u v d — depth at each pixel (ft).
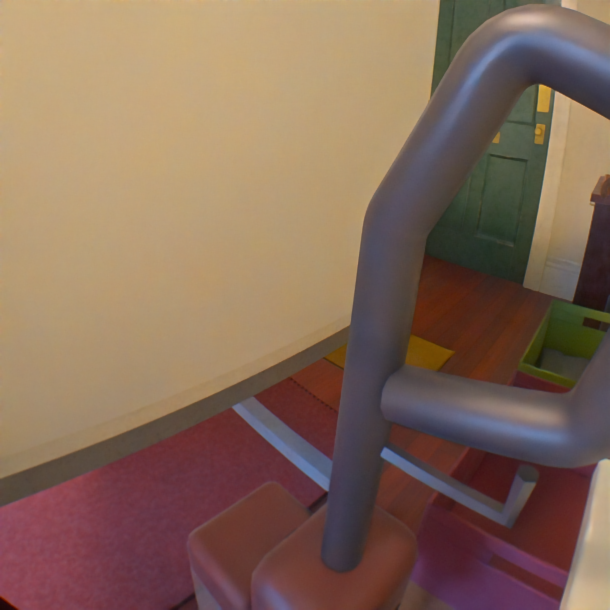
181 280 0.958
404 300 0.472
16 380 0.591
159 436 0.938
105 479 2.055
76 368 0.710
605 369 0.305
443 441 3.146
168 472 2.310
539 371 2.380
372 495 0.496
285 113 1.215
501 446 0.346
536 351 3.225
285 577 0.465
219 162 1.037
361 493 0.482
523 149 7.357
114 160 0.795
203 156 0.993
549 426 0.327
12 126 0.606
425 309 6.037
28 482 0.602
